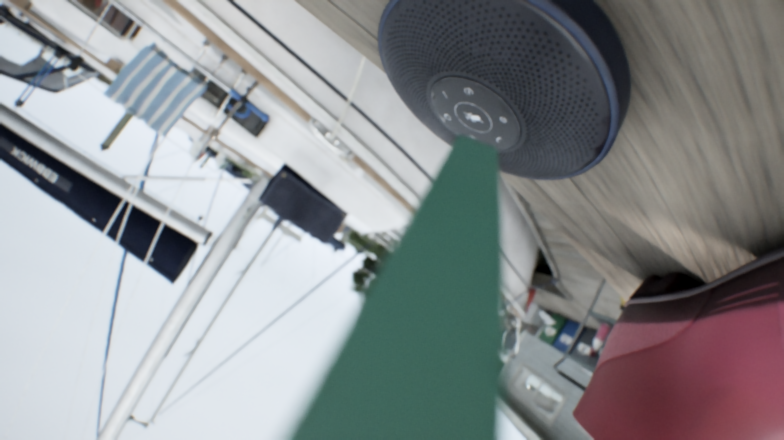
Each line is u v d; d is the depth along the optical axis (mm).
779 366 89
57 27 1452
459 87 115
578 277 3243
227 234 2922
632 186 148
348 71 1618
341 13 161
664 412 127
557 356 6832
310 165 2146
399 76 140
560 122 102
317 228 1766
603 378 187
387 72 149
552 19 72
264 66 1388
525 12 74
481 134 138
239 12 1276
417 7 94
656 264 204
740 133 83
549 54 81
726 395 105
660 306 182
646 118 106
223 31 1260
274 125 1964
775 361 91
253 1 1299
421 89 135
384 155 1834
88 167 2348
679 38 73
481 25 85
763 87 67
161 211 2652
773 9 51
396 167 1902
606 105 87
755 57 62
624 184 151
